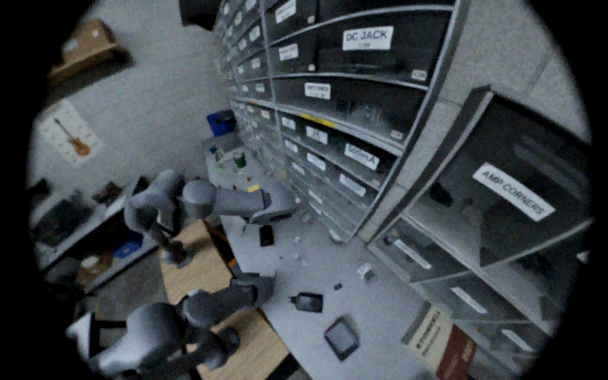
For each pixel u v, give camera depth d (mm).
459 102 128
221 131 1445
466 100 114
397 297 369
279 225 609
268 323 362
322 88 165
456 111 137
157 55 619
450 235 142
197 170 1566
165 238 343
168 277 418
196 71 949
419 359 195
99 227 521
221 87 1226
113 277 765
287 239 559
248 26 187
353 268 464
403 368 204
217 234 811
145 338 59
